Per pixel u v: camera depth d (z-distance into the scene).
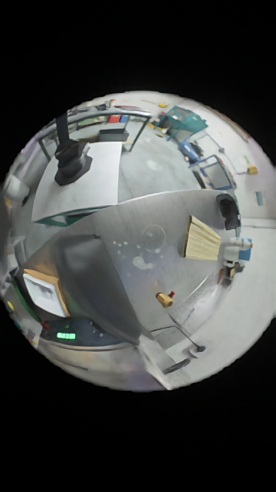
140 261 0.188
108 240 0.163
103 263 0.054
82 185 0.266
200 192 0.252
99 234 0.156
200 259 0.250
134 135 0.898
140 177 1.073
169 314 0.237
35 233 0.573
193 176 1.485
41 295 0.076
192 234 0.228
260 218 0.526
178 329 0.264
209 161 1.086
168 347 0.181
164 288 0.218
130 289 0.185
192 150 1.043
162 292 0.217
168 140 1.142
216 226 0.303
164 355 0.063
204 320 0.253
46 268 0.109
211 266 0.308
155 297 0.211
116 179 0.316
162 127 0.966
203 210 0.258
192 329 0.239
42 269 0.103
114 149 0.280
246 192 0.674
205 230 0.250
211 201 0.285
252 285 0.177
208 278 0.306
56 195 0.221
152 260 0.197
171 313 0.247
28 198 0.364
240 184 0.724
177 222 0.215
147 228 0.188
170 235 0.209
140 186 1.086
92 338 0.067
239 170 0.504
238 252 0.375
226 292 0.320
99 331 0.089
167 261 0.212
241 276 0.325
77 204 0.271
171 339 0.229
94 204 0.298
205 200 0.265
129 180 1.025
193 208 0.236
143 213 0.183
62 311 0.083
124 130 0.511
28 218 0.455
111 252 0.166
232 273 0.396
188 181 1.414
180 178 1.332
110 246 0.165
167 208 0.202
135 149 0.978
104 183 0.301
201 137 0.593
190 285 0.260
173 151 1.267
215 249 0.292
